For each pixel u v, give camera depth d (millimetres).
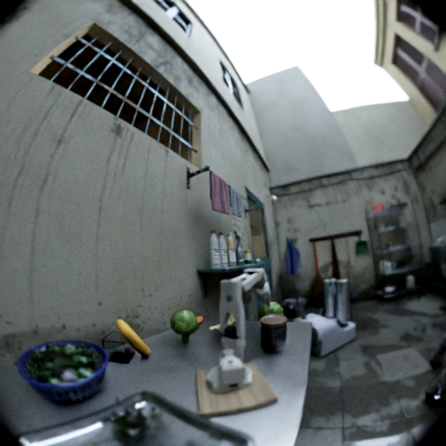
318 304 1843
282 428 135
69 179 423
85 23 313
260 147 3804
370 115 2575
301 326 569
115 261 547
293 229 3173
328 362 995
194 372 342
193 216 1025
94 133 508
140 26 692
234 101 2644
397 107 2096
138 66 802
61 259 373
